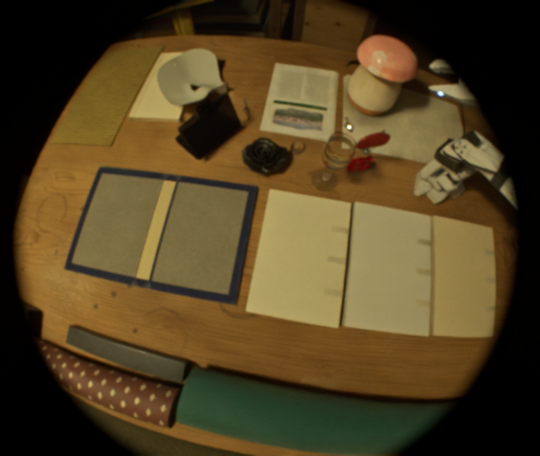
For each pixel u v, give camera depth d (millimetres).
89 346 318
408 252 358
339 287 345
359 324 331
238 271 365
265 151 390
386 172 417
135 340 343
